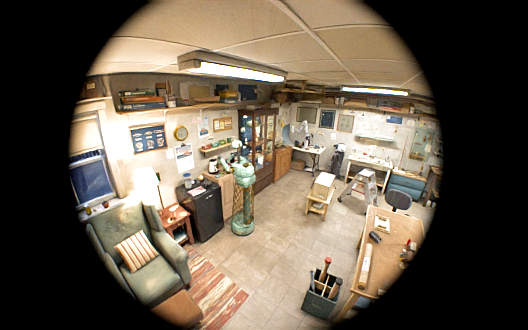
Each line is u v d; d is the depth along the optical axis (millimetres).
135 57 959
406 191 3392
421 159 3345
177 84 2127
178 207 2360
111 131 1626
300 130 4748
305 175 4681
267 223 2888
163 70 1588
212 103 2429
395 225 1739
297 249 2366
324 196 2872
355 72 1543
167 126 2153
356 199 3552
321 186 2856
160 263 1633
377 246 1489
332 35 652
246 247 2402
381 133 3806
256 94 3536
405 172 3478
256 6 448
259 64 1414
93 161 1584
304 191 3887
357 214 3073
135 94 1552
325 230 2715
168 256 1639
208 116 2662
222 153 3098
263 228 2775
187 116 2361
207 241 2484
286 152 4402
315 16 496
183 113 2300
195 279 1889
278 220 2962
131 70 1409
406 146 3526
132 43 685
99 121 1506
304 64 1346
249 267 2091
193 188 2387
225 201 2761
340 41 716
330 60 1130
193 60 946
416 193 3256
